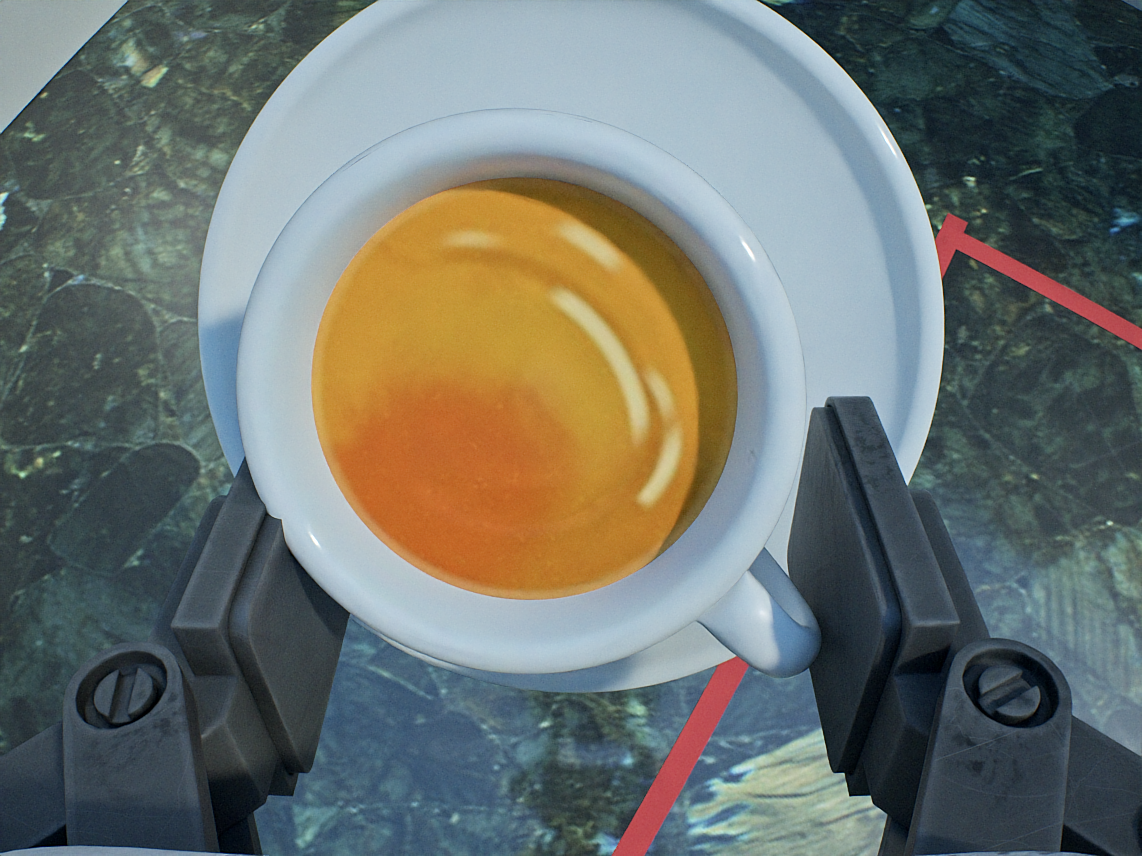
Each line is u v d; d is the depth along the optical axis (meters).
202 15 0.613
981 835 0.069
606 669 0.155
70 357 0.519
